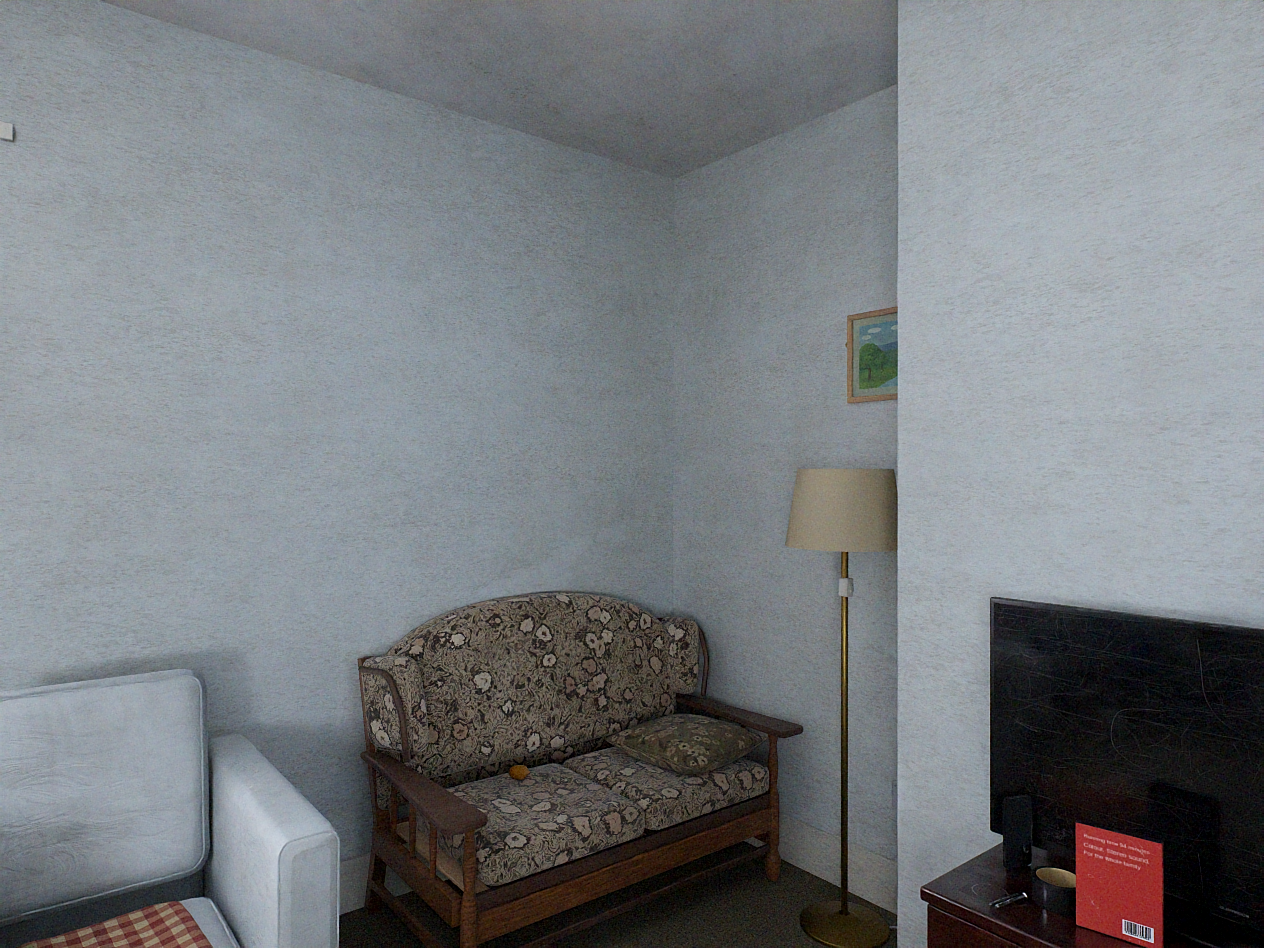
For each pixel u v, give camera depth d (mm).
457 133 2959
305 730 2611
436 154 2908
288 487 2584
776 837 2898
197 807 2085
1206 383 1606
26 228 2173
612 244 3397
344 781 2688
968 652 1987
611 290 3392
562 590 3229
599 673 3070
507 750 2797
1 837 1837
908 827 2109
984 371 1964
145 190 2345
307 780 2614
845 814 2602
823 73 2666
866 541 2441
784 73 2667
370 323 2753
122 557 2303
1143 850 1424
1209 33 1609
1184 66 1642
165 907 1890
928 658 2071
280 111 2578
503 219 3075
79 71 2249
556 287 3222
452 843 2333
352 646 2707
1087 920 1479
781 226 3124
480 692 2764
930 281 2079
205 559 2435
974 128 1991
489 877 2184
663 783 2687
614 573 3391
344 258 2700
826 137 2961
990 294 1954
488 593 3024
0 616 2132
